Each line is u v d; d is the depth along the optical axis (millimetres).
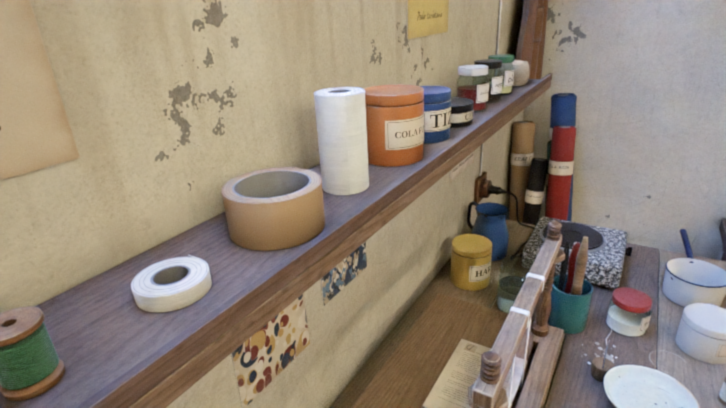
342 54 695
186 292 362
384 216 526
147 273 386
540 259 797
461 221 1373
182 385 307
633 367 866
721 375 878
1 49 329
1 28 326
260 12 538
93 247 415
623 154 1709
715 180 1587
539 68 1620
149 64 430
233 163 543
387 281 986
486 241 1179
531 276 750
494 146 1547
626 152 1701
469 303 1057
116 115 412
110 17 392
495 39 1345
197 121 488
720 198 1599
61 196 383
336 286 800
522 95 1011
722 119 1513
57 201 381
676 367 902
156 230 468
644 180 1704
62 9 360
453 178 1234
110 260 431
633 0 1520
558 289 1007
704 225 1656
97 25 384
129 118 423
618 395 826
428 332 971
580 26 1628
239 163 551
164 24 436
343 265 808
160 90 445
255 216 430
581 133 1759
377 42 776
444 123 752
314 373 790
